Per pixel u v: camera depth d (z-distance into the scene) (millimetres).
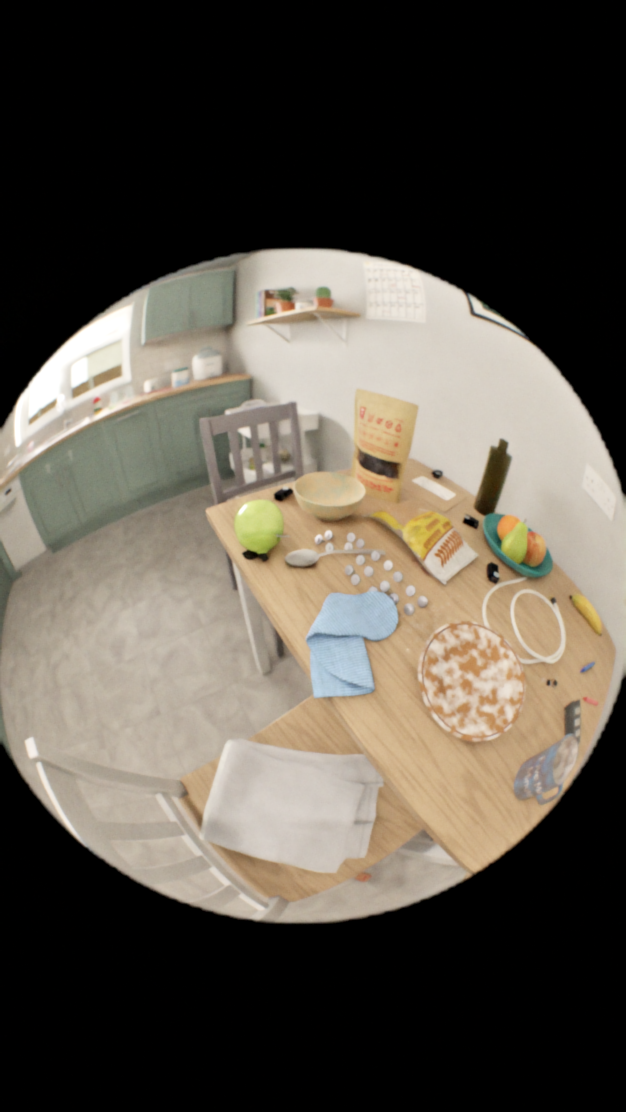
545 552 516
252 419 962
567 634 393
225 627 1323
